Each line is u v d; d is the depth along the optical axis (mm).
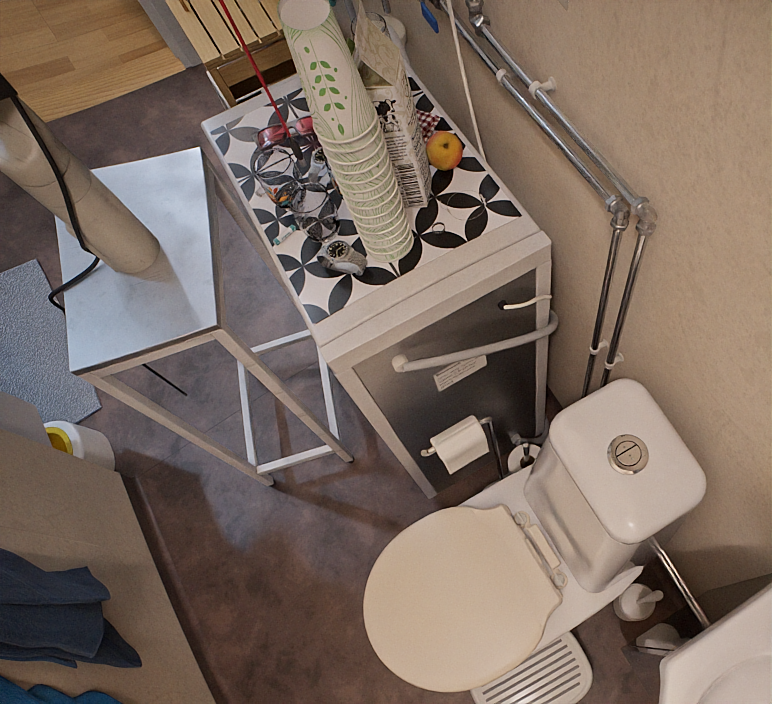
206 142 1850
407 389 951
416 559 1106
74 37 1927
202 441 1188
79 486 1307
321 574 1545
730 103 439
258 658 1497
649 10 458
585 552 955
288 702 1475
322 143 566
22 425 1267
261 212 795
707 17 411
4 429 1205
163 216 874
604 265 851
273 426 1628
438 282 771
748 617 641
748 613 641
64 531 1170
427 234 785
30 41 1916
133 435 1622
